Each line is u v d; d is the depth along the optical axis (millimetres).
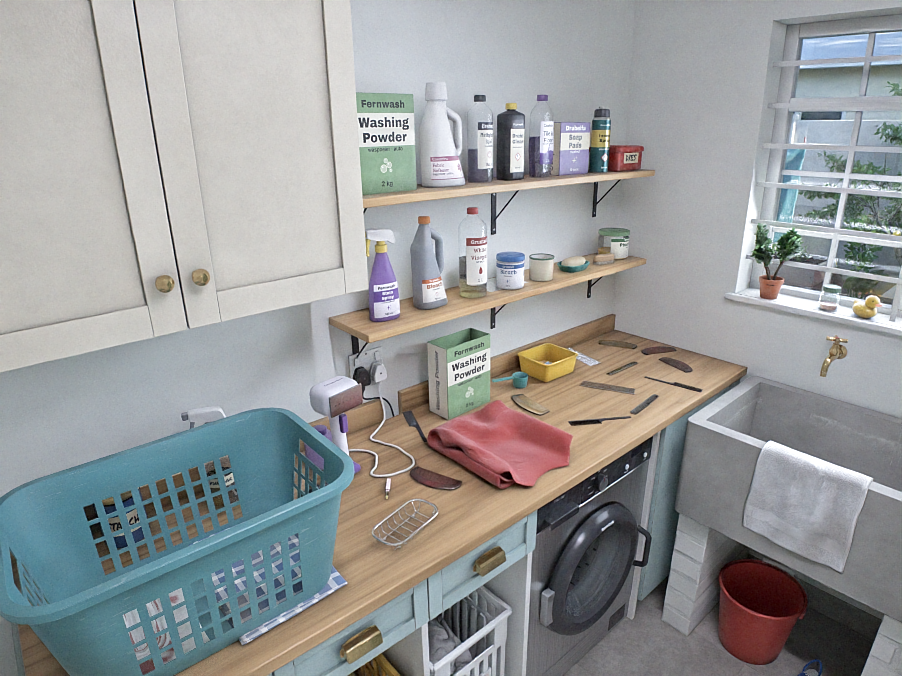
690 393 1913
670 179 2174
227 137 1002
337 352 1636
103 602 785
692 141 2071
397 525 1301
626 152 2012
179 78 919
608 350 2301
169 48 897
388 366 1773
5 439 1143
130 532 1122
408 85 1562
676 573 1999
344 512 1349
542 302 2192
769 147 1913
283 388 1550
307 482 1202
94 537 1266
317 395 1377
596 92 2088
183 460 1176
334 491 987
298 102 1069
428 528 1290
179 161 953
